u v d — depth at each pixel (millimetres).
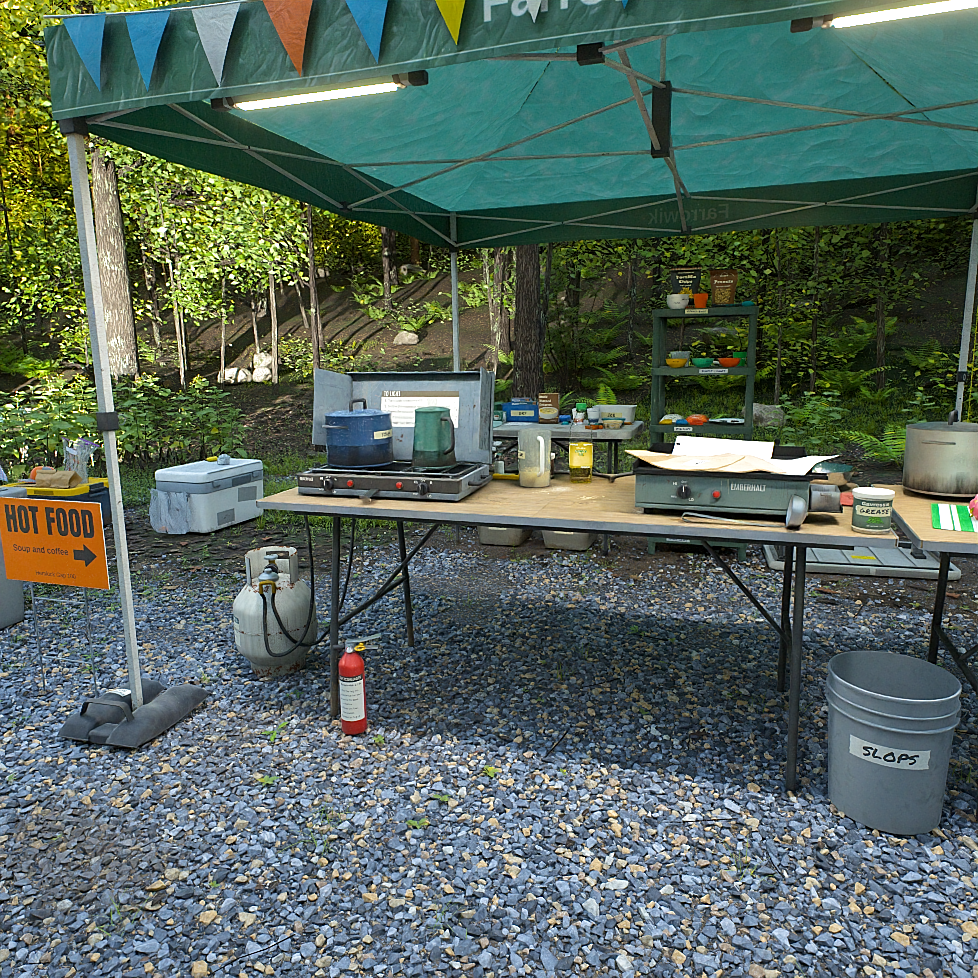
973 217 4018
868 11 1570
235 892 1726
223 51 1913
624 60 2204
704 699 2602
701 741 2329
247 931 1605
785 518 2037
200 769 2218
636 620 3343
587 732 2400
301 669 2903
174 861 1827
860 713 1868
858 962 1502
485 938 1569
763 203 4374
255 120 2978
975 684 2002
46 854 1873
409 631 3074
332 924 1618
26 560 2646
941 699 1799
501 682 2761
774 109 3770
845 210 4247
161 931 1603
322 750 2302
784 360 11251
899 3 1551
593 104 3897
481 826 1931
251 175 3017
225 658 2999
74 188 2195
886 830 1885
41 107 34987
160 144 2545
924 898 1672
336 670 2505
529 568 4143
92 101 2098
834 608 3474
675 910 1635
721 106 3796
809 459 2089
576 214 4716
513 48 1710
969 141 3767
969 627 3219
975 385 10198
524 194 4685
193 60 1974
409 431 2705
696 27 1589
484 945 1552
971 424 2230
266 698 2655
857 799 1914
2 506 2637
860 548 4384
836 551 4329
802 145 3980
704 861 1786
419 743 2341
